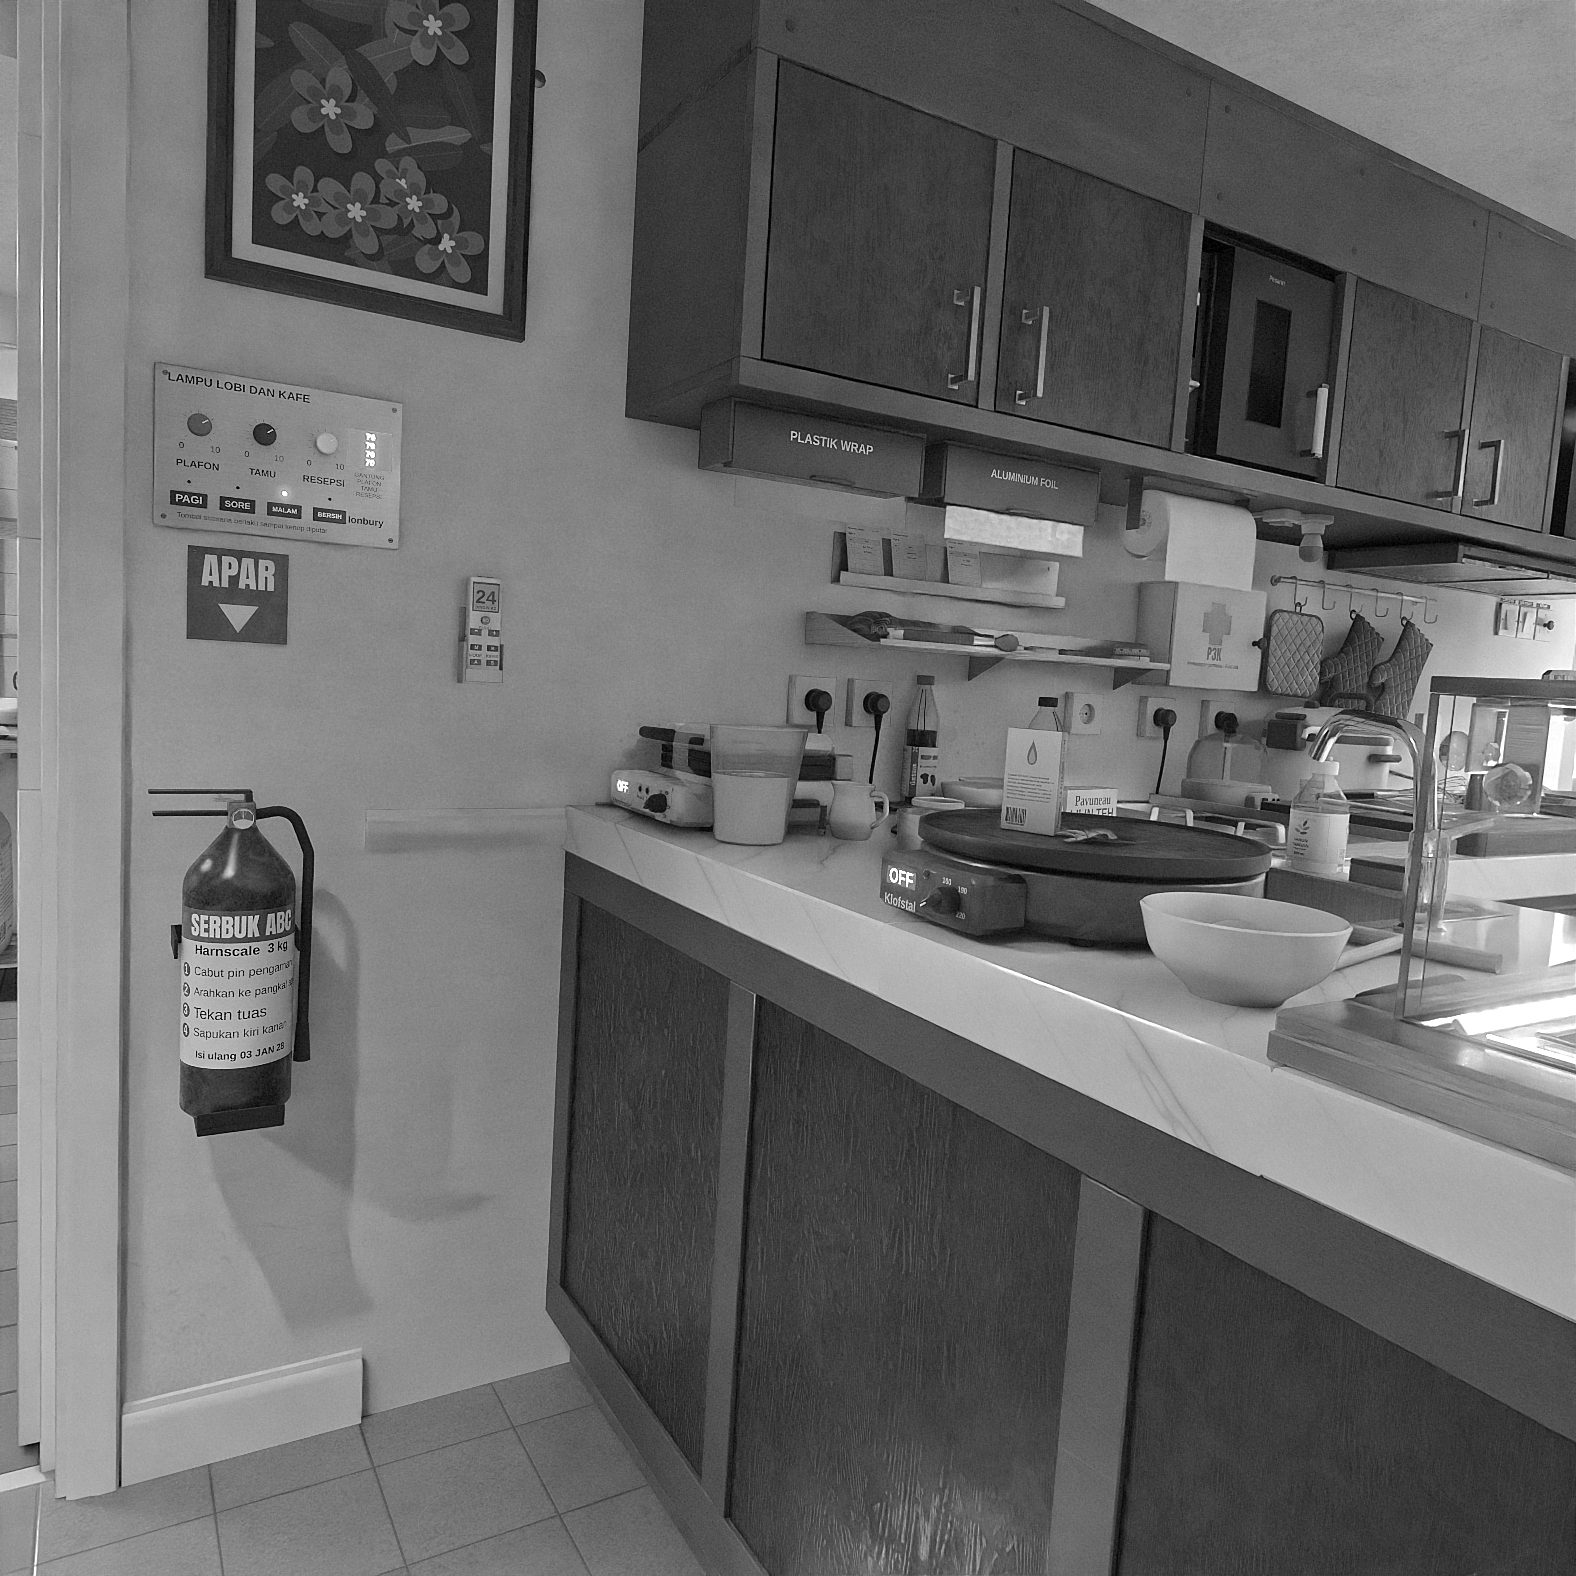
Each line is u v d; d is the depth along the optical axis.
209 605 1.498
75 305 1.382
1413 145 2.019
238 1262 1.608
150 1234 1.547
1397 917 1.387
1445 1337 0.618
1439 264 2.151
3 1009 3.456
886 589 2.016
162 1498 1.534
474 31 1.583
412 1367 1.754
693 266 1.558
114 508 1.420
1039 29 1.623
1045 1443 0.887
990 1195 0.944
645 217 1.697
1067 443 1.734
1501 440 2.248
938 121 1.556
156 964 1.515
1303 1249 0.691
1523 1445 0.590
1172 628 2.287
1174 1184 0.774
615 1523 1.539
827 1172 1.154
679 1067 1.449
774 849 1.460
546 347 1.688
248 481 1.495
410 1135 1.713
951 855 1.070
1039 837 1.094
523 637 1.718
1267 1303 0.720
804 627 1.964
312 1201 1.651
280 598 1.540
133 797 1.481
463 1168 1.760
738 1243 1.299
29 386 1.476
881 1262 1.074
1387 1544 0.652
